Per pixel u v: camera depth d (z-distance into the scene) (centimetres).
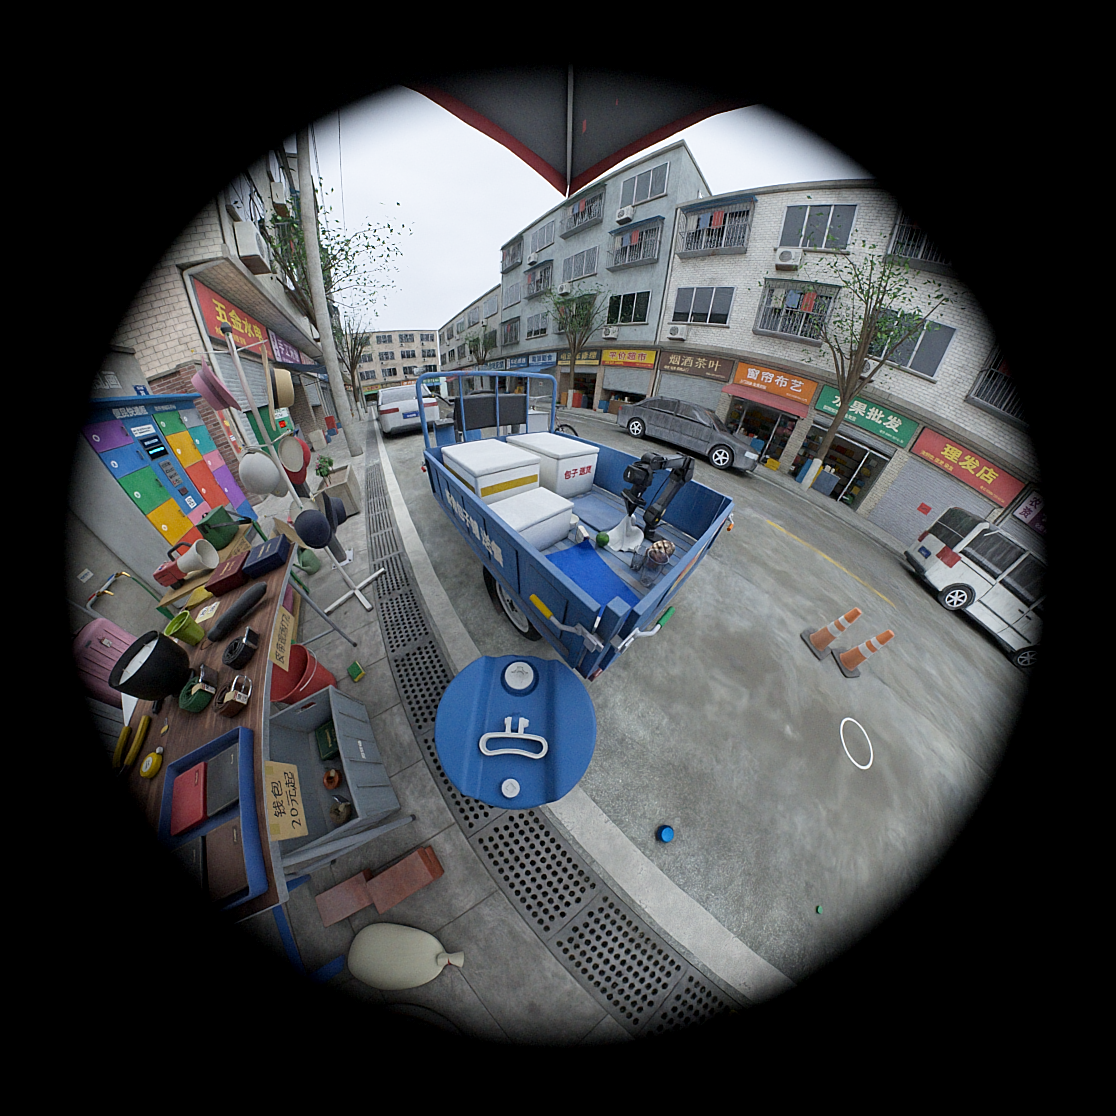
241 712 21.4
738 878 33.1
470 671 46.2
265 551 50.9
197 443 82.4
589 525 115.3
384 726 76.1
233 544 61.4
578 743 36.4
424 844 44.9
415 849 42.7
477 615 131.4
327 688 62.1
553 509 88.9
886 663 92.5
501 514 83.4
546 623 61.7
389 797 52.2
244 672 27.2
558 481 121.5
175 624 21.8
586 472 133.7
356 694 83.6
